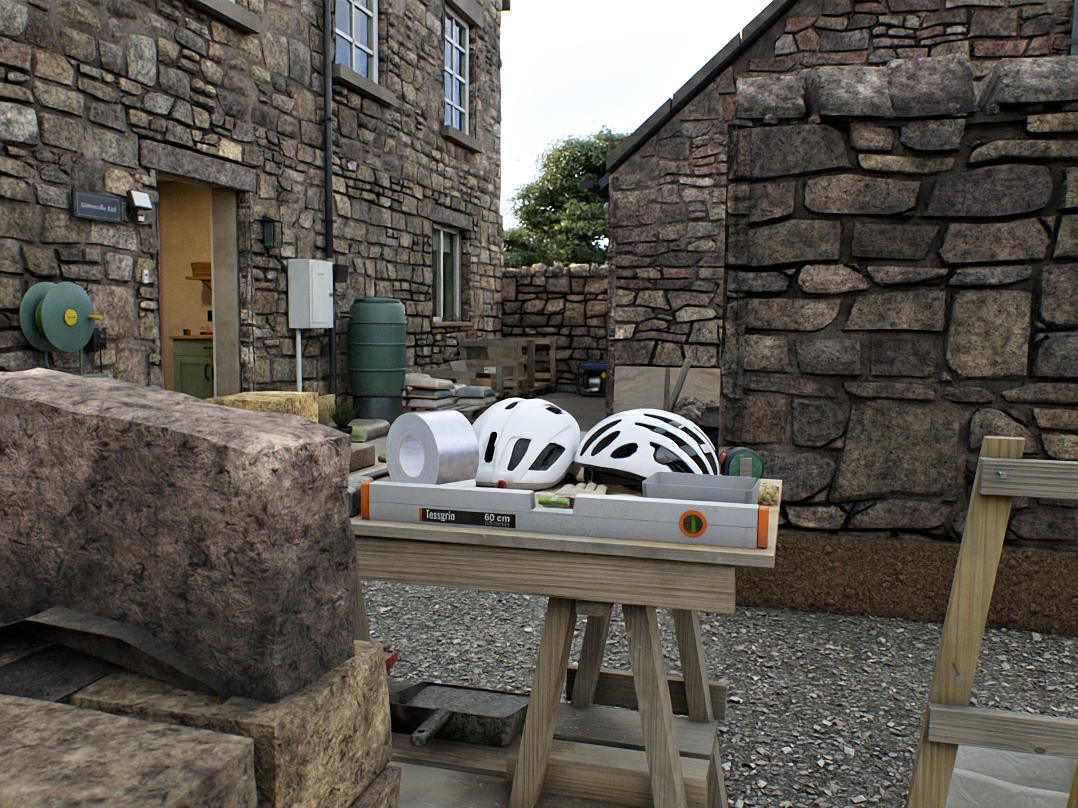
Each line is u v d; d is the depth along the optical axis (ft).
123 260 19.202
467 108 39.179
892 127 10.291
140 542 2.426
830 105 10.207
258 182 23.966
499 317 43.787
